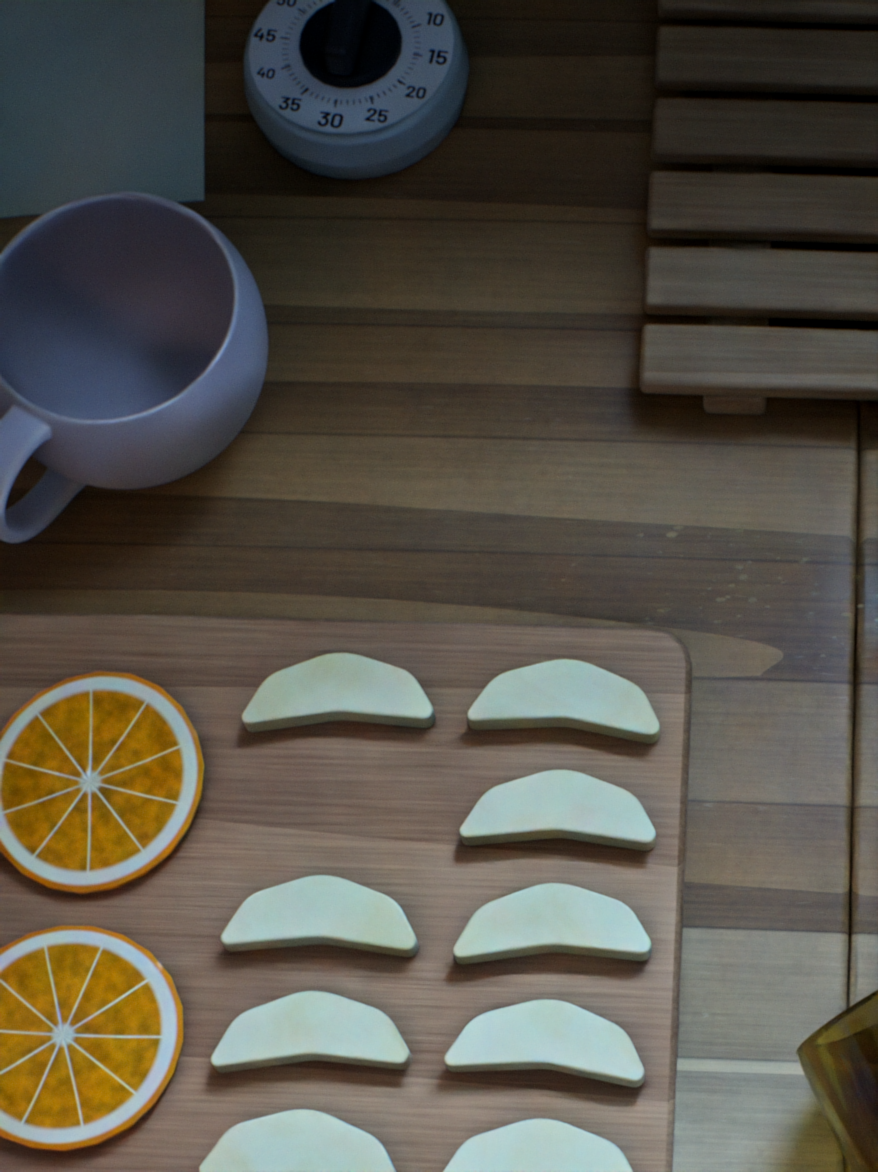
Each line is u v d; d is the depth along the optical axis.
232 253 0.780
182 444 0.779
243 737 0.782
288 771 0.779
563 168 0.852
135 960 0.760
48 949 0.762
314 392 0.831
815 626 0.806
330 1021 0.749
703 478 0.820
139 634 0.792
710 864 0.785
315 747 0.781
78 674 0.789
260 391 0.832
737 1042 0.770
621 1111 0.749
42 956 0.761
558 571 0.812
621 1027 0.756
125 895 0.770
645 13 0.868
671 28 0.843
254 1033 0.748
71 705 0.782
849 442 0.822
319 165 0.843
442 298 0.840
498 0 0.871
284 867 0.771
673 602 0.809
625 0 0.870
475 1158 0.737
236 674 0.788
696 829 0.788
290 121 0.832
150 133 0.859
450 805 0.775
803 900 0.782
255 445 0.827
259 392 0.802
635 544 0.814
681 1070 0.768
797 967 0.776
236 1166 0.738
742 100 0.835
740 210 0.824
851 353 0.809
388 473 0.823
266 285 0.842
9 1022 0.756
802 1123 0.763
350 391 0.831
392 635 0.790
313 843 0.773
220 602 0.812
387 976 0.761
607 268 0.841
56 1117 0.747
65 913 0.769
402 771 0.778
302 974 0.762
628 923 0.755
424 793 0.776
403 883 0.769
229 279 0.812
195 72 0.865
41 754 0.779
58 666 0.790
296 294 0.841
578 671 0.776
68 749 0.779
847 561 0.811
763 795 0.791
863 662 0.802
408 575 0.813
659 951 0.762
